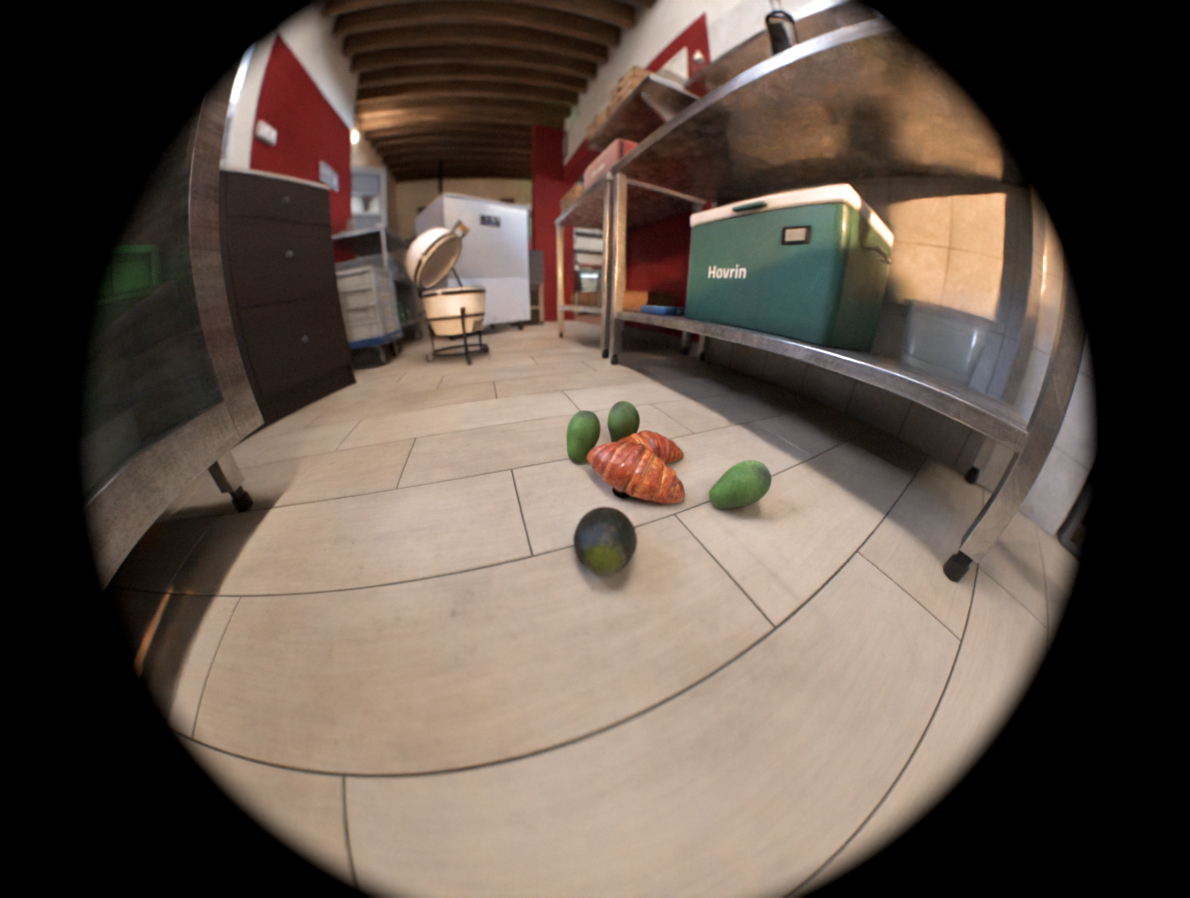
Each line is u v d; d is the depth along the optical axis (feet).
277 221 1.597
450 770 0.374
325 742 0.326
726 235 1.988
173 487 0.425
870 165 1.263
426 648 0.661
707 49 2.131
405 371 3.864
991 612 0.390
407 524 1.132
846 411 2.504
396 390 2.983
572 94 6.338
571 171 8.471
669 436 1.970
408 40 2.495
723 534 1.122
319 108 2.451
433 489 1.377
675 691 0.584
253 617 0.547
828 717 0.416
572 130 7.577
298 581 0.751
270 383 1.998
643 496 1.272
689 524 1.188
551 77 5.267
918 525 0.978
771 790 0.297
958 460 1.367
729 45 1.807
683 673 0.629
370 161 7.231
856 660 0.534
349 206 5.205
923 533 0.920
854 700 0.428
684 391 2.939
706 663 0.647
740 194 2.880
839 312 1.383
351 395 2.879
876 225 1.190
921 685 0.358
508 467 1.592
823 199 1.150
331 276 2.576
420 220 6.044
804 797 0.250
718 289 2.251
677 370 3.815
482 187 12.935
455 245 3.858
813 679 0.530
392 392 2.917
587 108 6.178
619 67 4.123
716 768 0.383
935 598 0.598
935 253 1.206
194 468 0.548
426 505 1.260
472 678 0.604
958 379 1.308
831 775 0.272
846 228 1.118
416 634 0.696
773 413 2.434
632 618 0.802
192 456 0.543
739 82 0.983
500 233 6.425
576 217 4.901
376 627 0.685
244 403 0.894
